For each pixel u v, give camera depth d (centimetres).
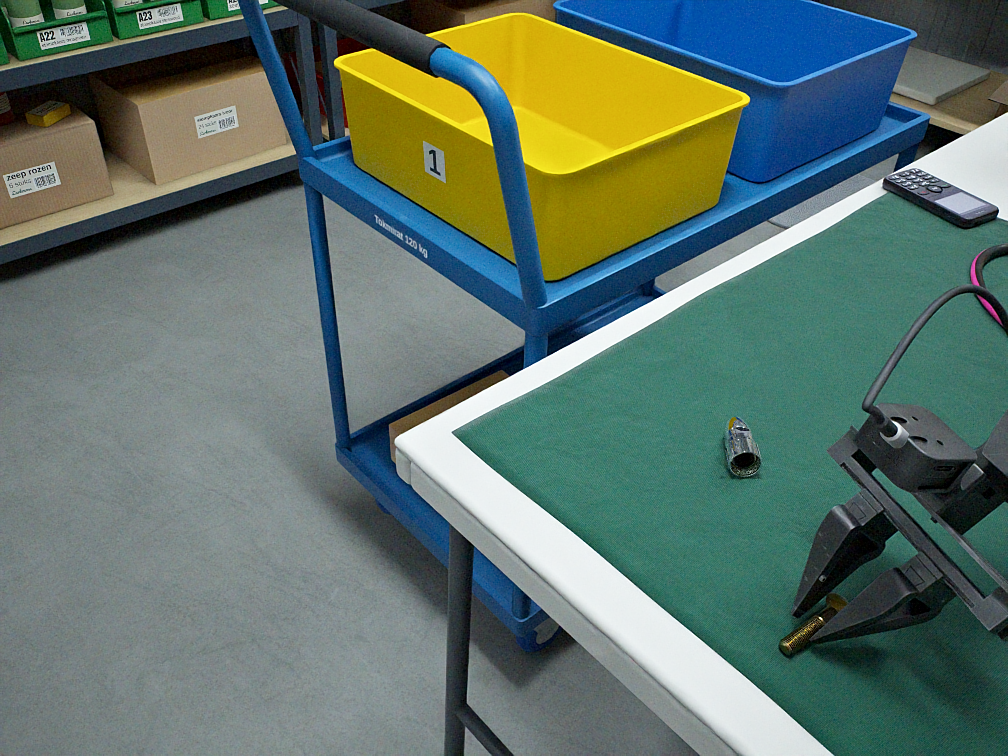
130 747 131.0
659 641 59.6
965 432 76.1
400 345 207.5
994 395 79.9
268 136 255.0
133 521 164.6
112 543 160.5
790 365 82.8
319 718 135.0
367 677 140.5
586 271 102.3
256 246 240.6
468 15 280.6
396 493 147.7
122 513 166.1
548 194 92.8
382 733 133.3
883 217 104.9
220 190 244.9
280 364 201.3
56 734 132.3
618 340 85.6
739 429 72.6
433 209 111.1
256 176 250.2
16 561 157.0
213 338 208.4
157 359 202.0
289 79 282.4
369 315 216.6
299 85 254.8
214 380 196.5
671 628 60.4
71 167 223.6
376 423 158.3
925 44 330.7
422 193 111.4
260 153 255.0
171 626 147.2
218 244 241.1
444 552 136.4
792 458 73.2
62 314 214.9
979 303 91.3
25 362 200.4
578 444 74.0
